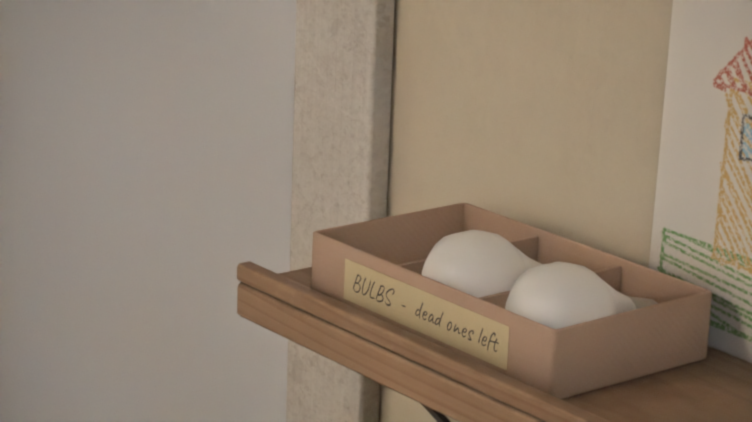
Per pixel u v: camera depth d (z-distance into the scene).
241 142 1.974
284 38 1.896
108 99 2.147
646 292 1.238
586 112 1.287
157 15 2.052
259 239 1.975
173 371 2.130
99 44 2.145
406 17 1.413
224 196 2.010
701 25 1.198
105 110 2.155
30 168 2.296
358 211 1.455
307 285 1.315
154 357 2.155
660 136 1.240
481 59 1.358
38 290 2.324
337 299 1.274
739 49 1.178
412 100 1.421
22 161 2.307
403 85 1.426
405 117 1.430
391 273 1.227
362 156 1.442
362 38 1.422
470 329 1.176
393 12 1.418
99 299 2.223
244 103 1.960
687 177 1.225
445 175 1.405
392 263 1.227
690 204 1.226
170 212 2.089
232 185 1.996
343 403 1.503
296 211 1.514
